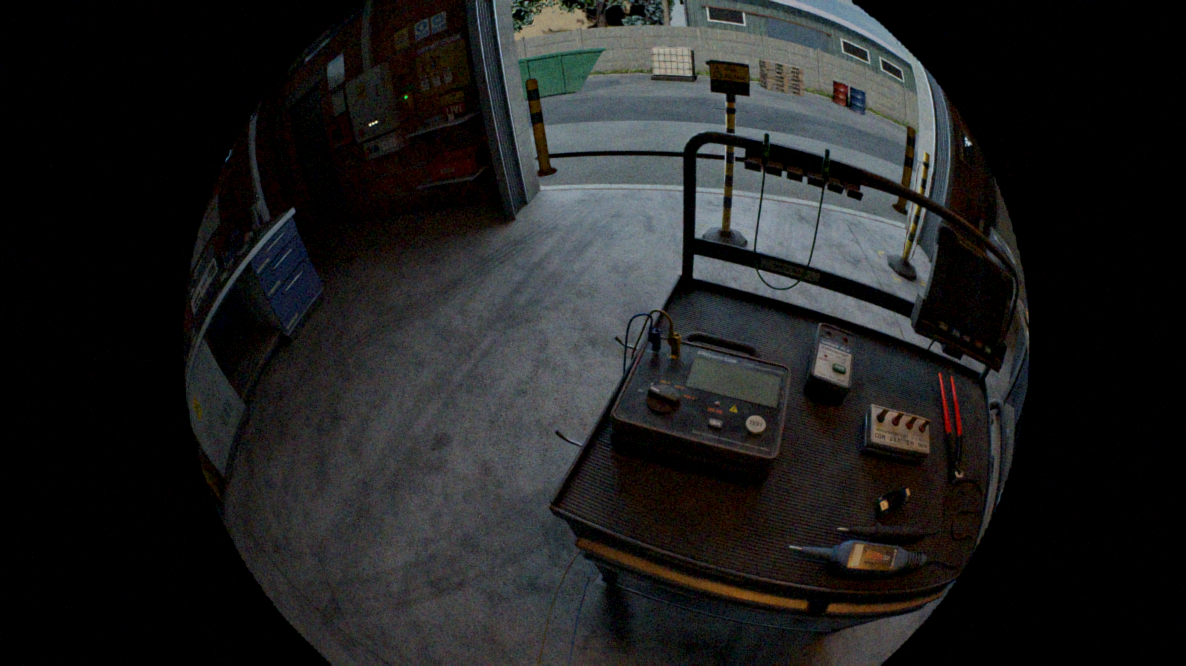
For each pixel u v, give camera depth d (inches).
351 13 48.19
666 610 39.19
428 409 64.90
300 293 84.26
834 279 22.41
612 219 105.01
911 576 11.22
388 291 93.35
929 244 85.22
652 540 16.70
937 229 14.19
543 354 71.89
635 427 18.43
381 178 117.29
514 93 93.38
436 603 40.00
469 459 57.45
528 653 35.29
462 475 55.44
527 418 62.34
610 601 40.87
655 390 18.99
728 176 79.78
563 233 101.93
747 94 64.17
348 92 81.69
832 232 95.65
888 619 27.27
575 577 43.65
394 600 39.27
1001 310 12.02
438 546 46.80
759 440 17.03
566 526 49.10
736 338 25.18
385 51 75.15
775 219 100.90
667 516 17.50
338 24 50.80
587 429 60.06
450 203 123.35
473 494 53.09
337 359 76.73
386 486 53.83
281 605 27.44
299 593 34.06
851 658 24.70
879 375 21.49
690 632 36.35
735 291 28.01
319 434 61.43
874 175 15.90
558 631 37.91
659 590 35.52
